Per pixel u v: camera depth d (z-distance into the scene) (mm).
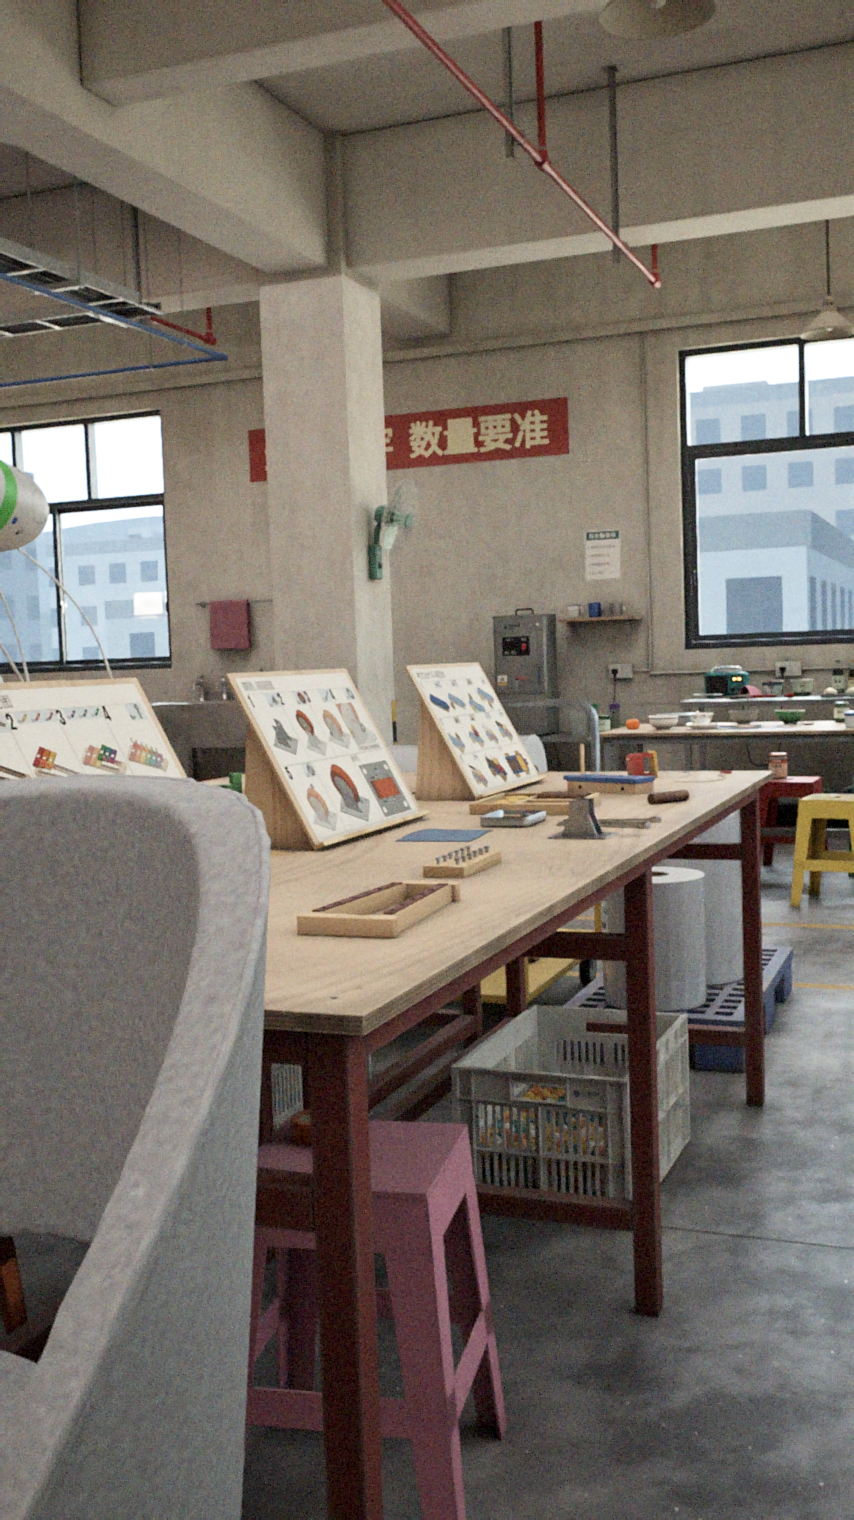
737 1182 2940
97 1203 1078
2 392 10657
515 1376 2180
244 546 10012
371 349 7949
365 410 7866
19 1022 1132
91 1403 665
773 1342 2258
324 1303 1265
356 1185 1252
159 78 5498
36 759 1746
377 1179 1785
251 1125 826
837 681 8370
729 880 4074
